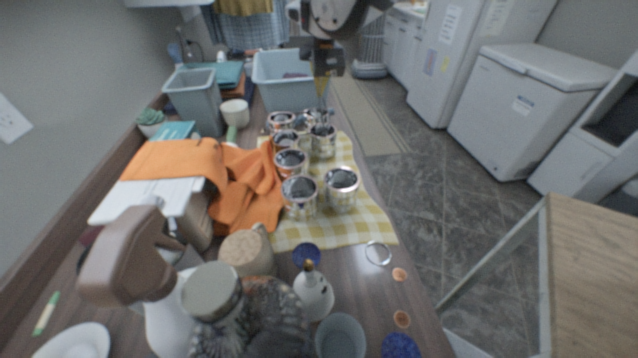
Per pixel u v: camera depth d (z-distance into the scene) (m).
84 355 0.339
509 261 1.489
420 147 2.395
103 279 0.163
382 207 0.540
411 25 2.998
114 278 0.165
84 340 0.350
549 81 1.498
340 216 0.521
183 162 0.438
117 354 0.345
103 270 0.166
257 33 1.597
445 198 1.885
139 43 0.937
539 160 1.839
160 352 0.236
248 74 1.368
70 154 0.592
